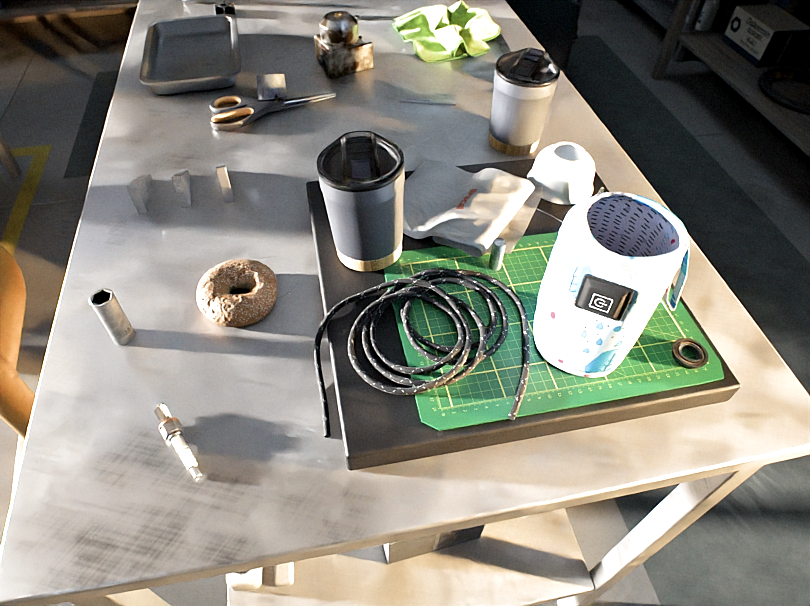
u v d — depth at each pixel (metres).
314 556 0.461
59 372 0.551
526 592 0.986
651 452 0.509
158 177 0.755
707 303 0.628
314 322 0.599
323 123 0.847
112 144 0.803
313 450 0.504
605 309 0.441
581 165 0.668
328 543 0.452
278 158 0.787
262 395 0.540
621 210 0.472
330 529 0.459
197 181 0.751
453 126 0.848
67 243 1.888
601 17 3.170
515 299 0.574
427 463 0.498
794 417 0.534
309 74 0.944
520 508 0.475
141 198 0.691
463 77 0.947
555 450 0.509
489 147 0.815
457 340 0.546
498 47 1.023
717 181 2.188
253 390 0.543
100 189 0.737
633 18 3.176
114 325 0.550
